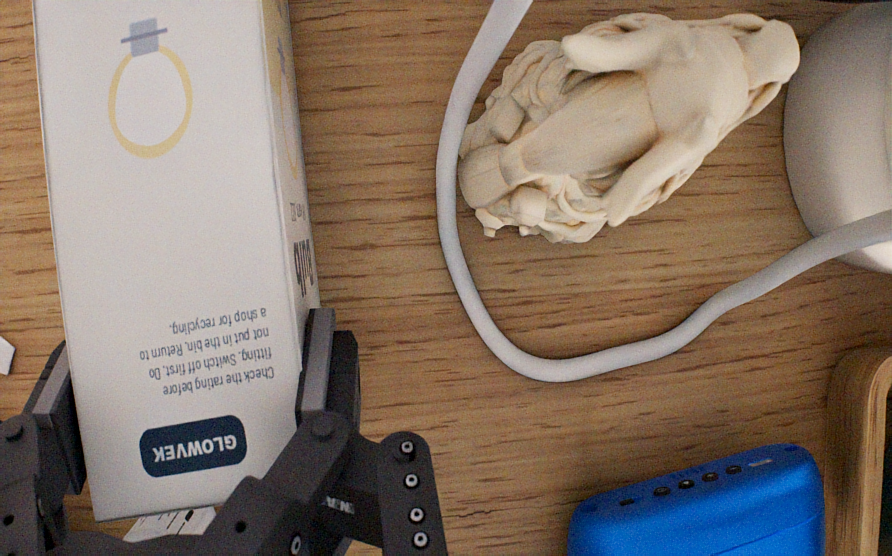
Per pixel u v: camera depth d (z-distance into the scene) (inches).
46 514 5.39
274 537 5.04
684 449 9.62
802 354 9.71
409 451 5.77
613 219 5.12
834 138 8.16
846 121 7.88
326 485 5.72
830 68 8.32
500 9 4.94
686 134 5.32
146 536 7.33
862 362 8.89
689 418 9.60
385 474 5.69
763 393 9.69
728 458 9.26
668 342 9.25
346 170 8.97
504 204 7.43
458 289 8.99
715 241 9.47
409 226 9.08
